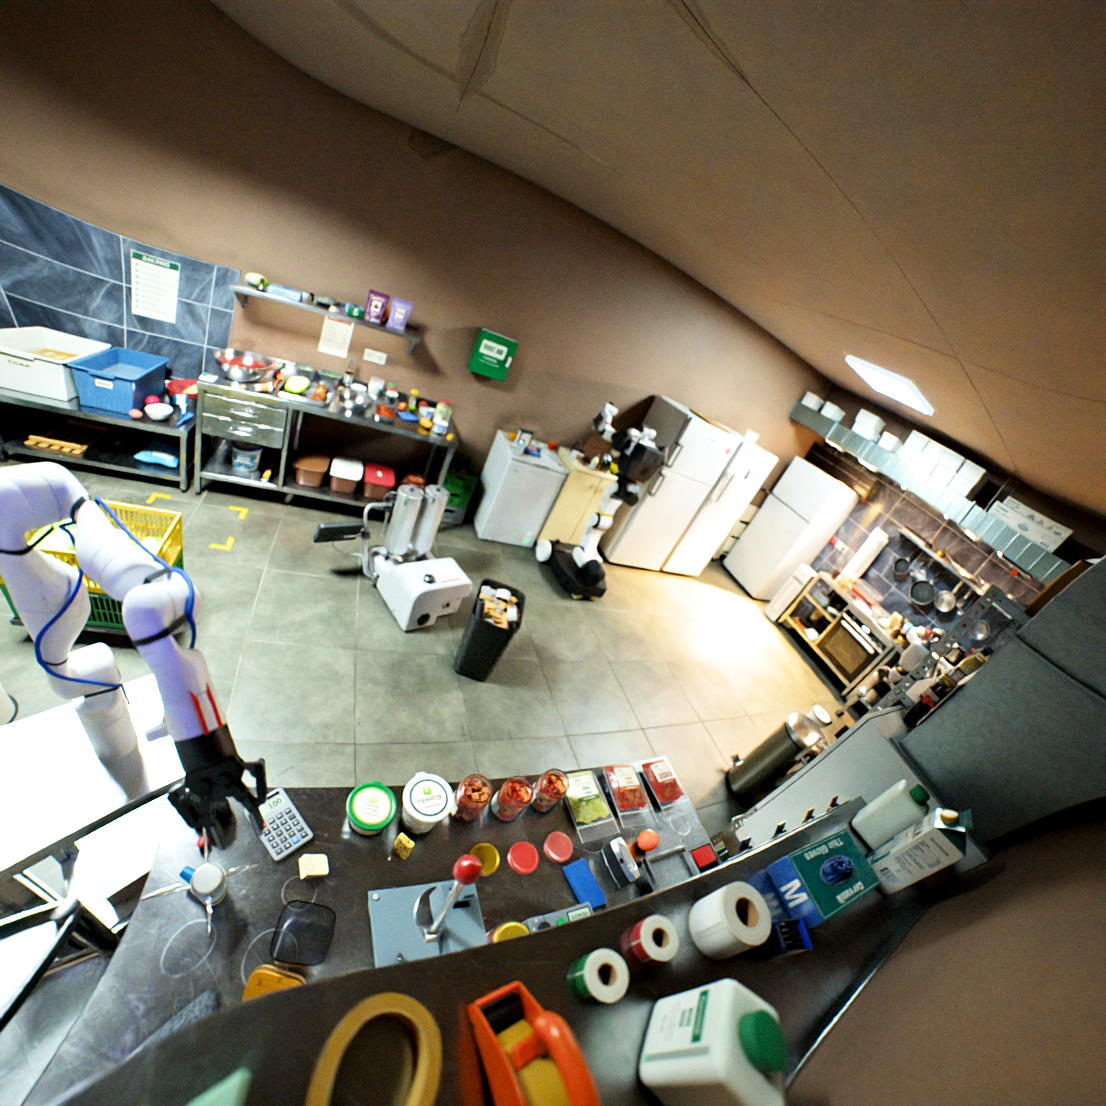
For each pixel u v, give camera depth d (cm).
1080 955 36.1
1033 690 69.7
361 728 197.1
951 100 68.8
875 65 69.2
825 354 363.8
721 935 46.8
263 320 275.8
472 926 58.3
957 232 97.8
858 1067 35.2
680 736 285.2
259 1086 27.1
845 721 390.5
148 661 43.9
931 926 55.4
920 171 85.9
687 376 423.1
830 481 469.2
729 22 74.4
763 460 433.1
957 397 231.2
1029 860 58.3
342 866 81.7
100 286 221.0
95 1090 25.5
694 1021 34.0
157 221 214.0
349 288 285.1
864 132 84.0
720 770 272.2
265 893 70.2
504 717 240.4
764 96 89.3
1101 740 61.3
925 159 82.0
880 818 74.7
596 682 297.0
